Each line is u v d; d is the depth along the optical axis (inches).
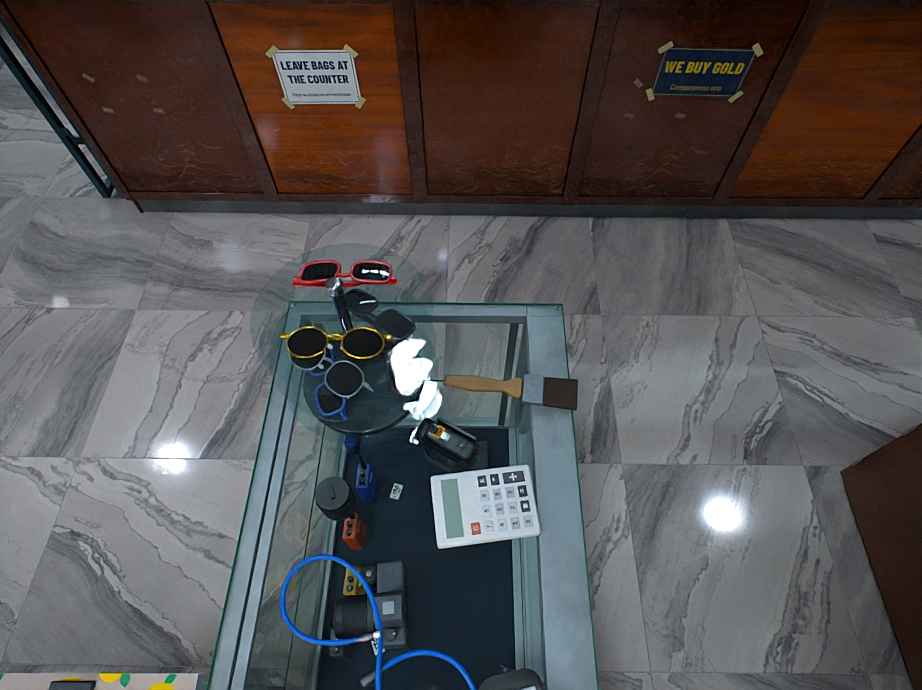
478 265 90.52
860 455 74.06
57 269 89.66
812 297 87.46
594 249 92.38
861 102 76.19
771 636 62.92
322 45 70.13
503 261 90.98
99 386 78.84
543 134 80.91
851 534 68.76
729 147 82.55
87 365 80.58
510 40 69.38
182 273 89.38
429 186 89.36
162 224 94.80
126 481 71.79
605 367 80.83
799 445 74.76
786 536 68.61
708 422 76.43
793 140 81.44
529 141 81.95
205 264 90.36
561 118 78.65
